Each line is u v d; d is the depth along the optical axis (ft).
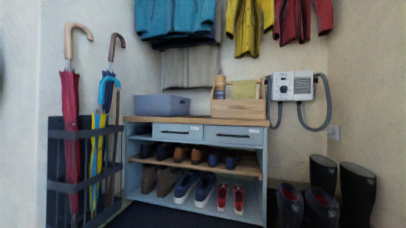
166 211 2.289
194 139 2.194
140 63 2.934
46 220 1.528
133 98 2.754
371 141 1.835
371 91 1.843
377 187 1.748
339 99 2.442
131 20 2.683
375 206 1.771
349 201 1.821
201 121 2.128
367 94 1.901
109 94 2.052
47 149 1.531
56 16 1.598
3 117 1.593
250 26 2.839
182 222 2.071
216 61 3.081
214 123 2.079
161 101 2.447
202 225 2.022
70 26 1.673
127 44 2.595
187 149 2.596
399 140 1.512
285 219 1.501
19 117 1.525
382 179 1.688
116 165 2.049
